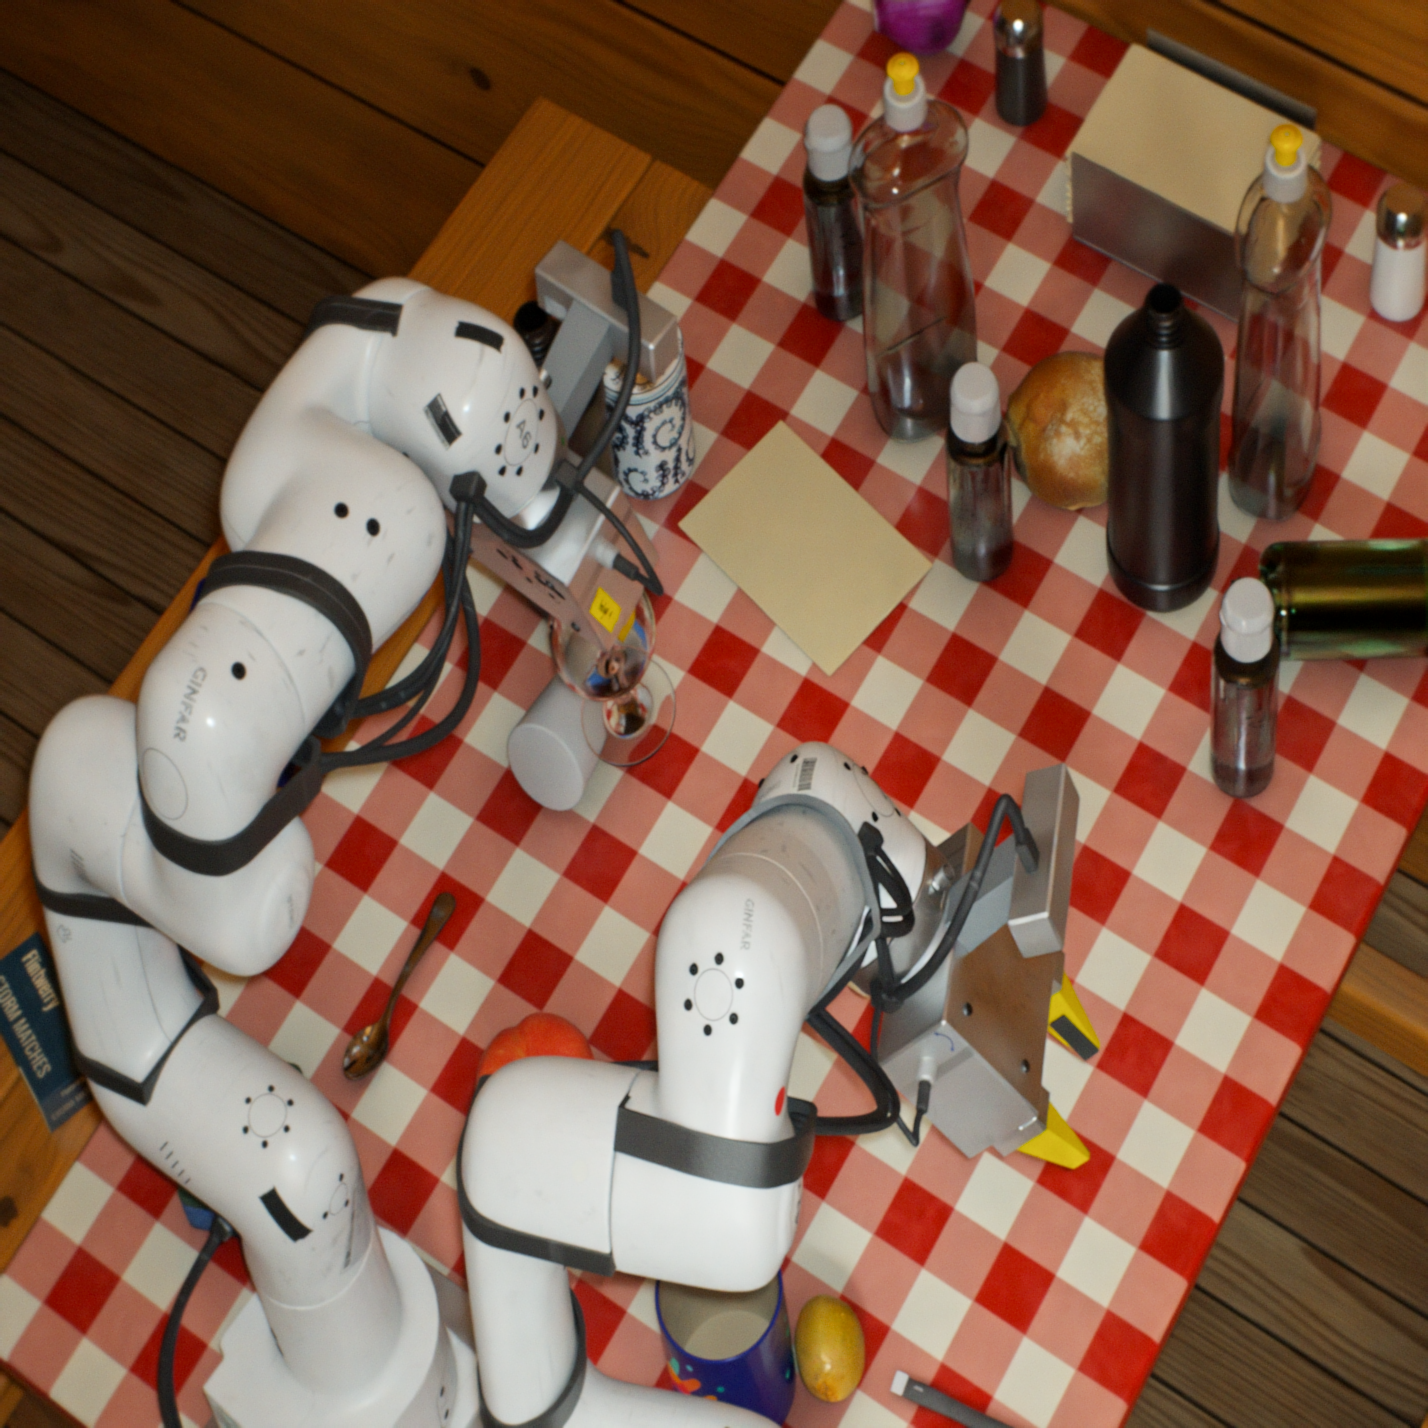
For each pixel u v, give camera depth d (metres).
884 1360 2.021
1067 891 1.723
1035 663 2.257
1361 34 2.390
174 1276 2.092
